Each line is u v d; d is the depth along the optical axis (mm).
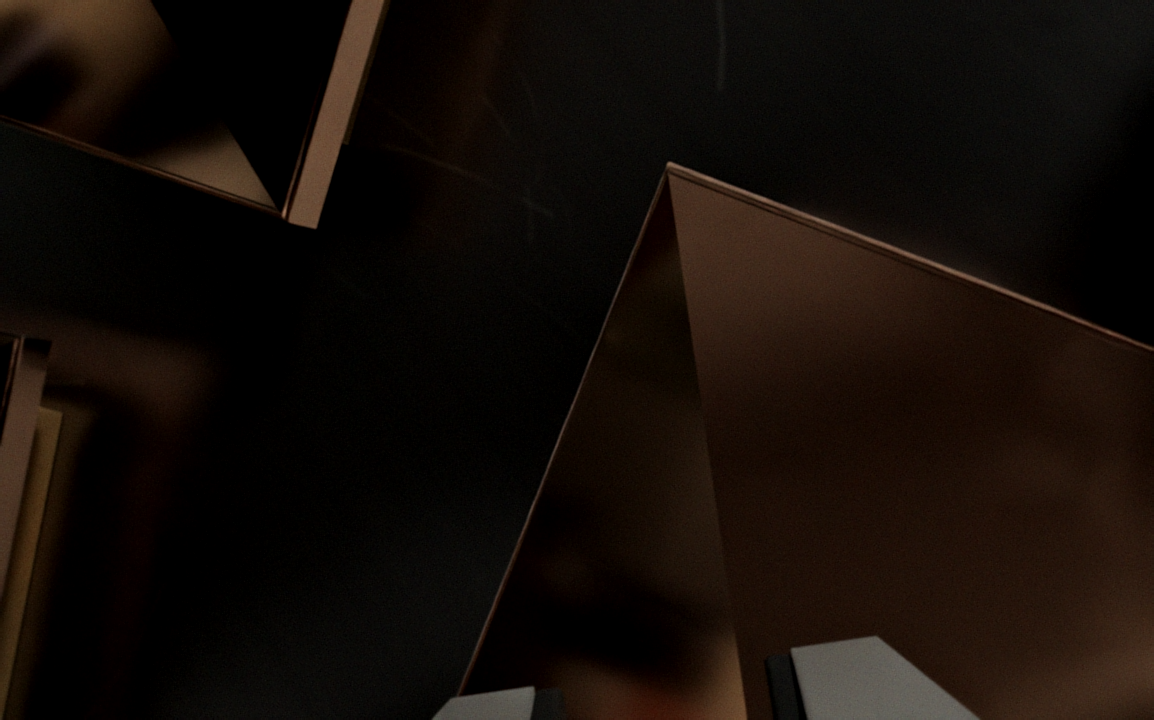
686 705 156
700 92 218
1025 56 193
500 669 191
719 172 215
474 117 240
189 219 272
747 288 177
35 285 293
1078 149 188
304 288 255
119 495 273
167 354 271
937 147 198
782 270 177
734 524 160
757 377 169
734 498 161
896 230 199
